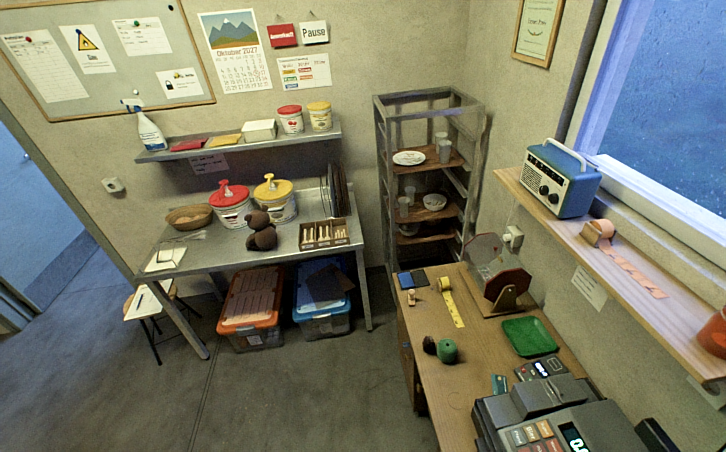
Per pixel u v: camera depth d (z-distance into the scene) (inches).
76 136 68.01
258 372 81.25
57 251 111.53
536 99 48.05
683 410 32.39
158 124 68.99
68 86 62.26
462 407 42.92
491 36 58.01
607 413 34.33
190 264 65.59
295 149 76.84
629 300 29.31
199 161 75.09
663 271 31.75
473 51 65.81
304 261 96.18
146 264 66.67
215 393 77.72
